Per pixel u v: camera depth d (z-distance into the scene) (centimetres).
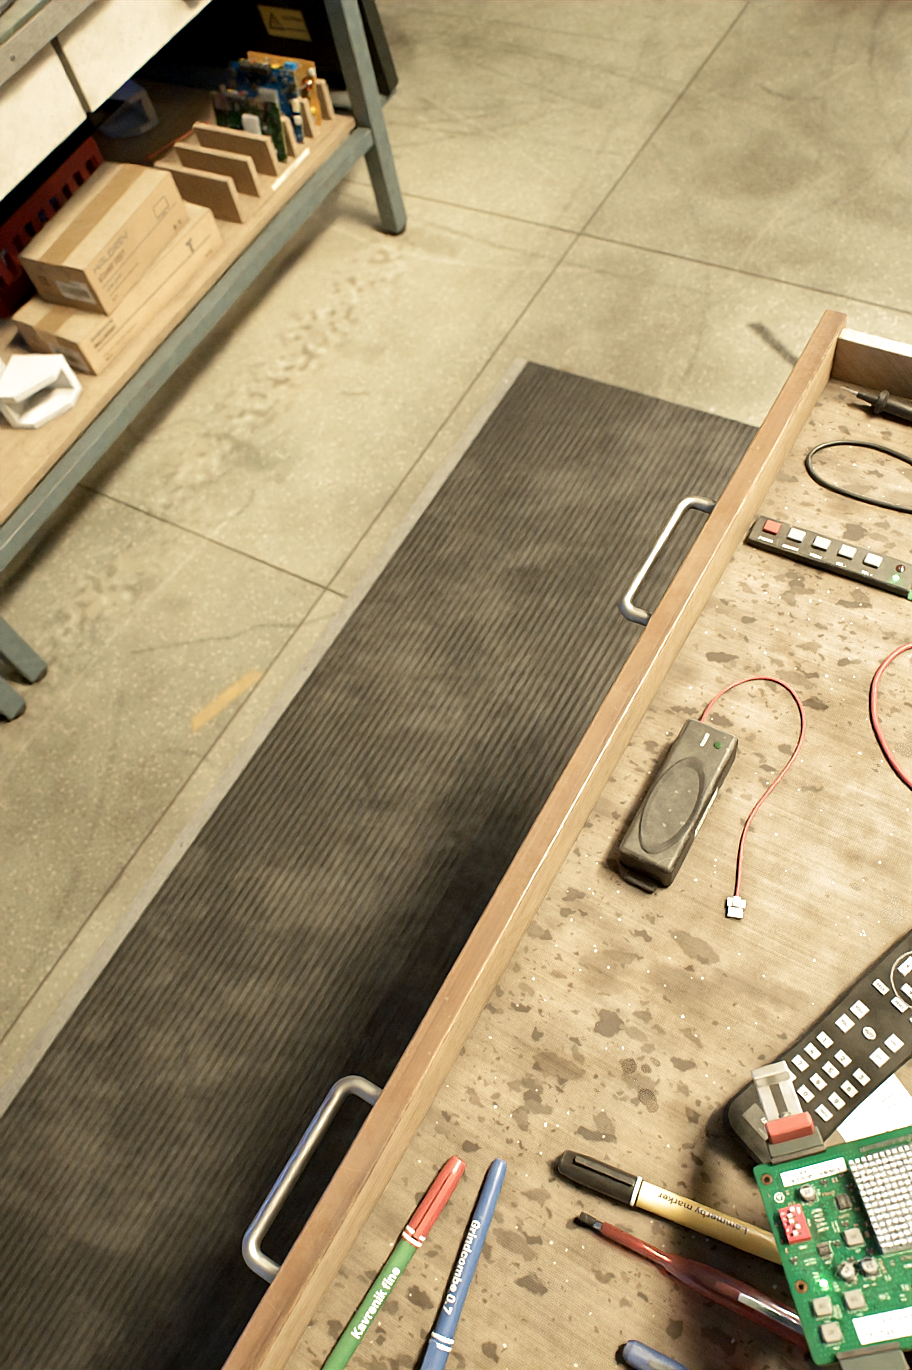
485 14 249.5
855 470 79.3
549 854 64.3
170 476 191.8
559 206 209.5
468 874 144.1
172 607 176.7
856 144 203.6
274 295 211.5
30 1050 142.9
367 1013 137.3
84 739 166.7
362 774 154.7
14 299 181.2
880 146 202.1
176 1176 131.5
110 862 155.2
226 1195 129.4
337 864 148.4
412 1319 57.1
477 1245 57.5
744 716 71.1
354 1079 62.6
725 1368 53.5
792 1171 49.5
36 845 158.8
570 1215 58.3
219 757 160.7
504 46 241.2
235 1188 129.6
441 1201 58.8
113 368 169.6
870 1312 44.6
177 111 204.3
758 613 74.8
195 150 181.5
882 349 79.3
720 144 210.5
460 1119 61.8
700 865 66.7
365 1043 135.6
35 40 126.9
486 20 248.1
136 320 171.2
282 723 161.5
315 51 192.9
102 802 160.5
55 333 165.6
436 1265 58.2
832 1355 44.0
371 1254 59.1
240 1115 133.9
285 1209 127.4
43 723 169.7
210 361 205.2
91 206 165.5
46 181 177.9
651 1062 61.5
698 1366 53.7
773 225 196.3
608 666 156.2
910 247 187.5
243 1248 59.1
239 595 175.5
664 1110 60.1
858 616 73.3
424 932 141.3
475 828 147.3
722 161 207.8
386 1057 134.2
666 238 199.5
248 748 160.2
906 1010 58.6
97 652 174.8
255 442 192.2
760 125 211.4
